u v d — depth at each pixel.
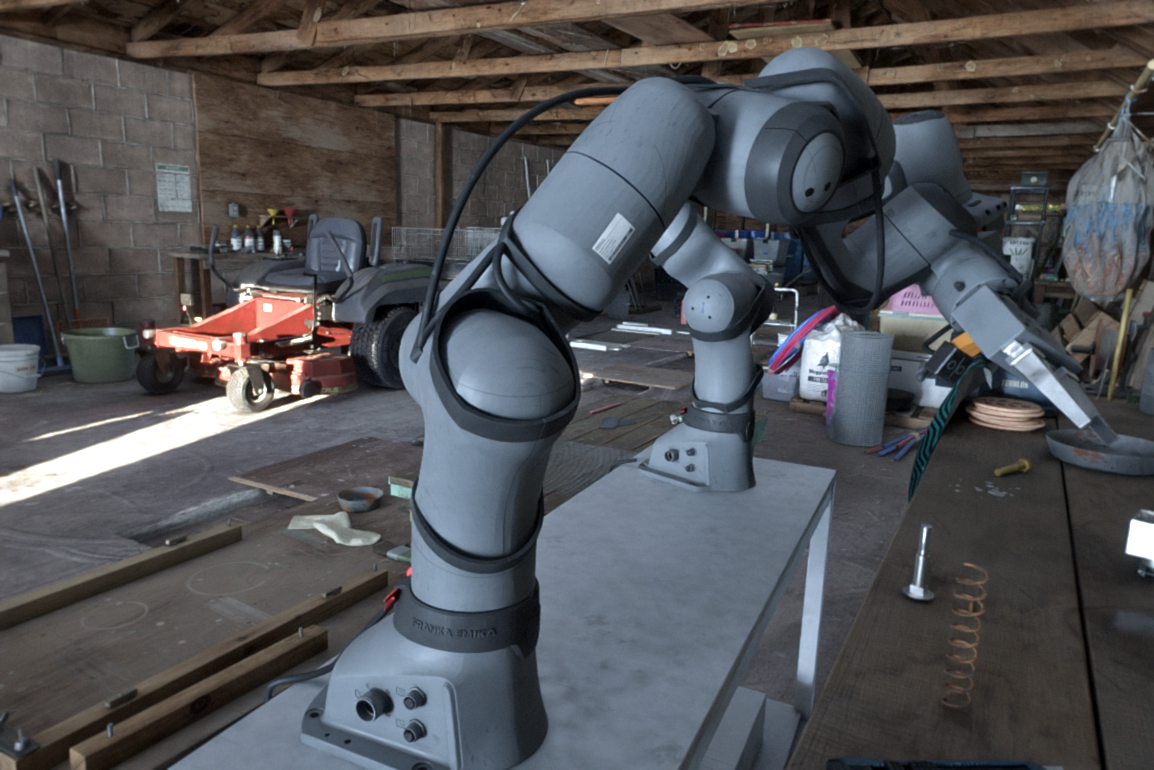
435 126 9.501
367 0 6.749
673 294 13.601
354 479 3.685
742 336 1.375
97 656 1.428
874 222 1.024
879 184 0.808
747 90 0.739
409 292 5.635
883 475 4.120
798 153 0.669
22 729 1.229
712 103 0.726
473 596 0.662
